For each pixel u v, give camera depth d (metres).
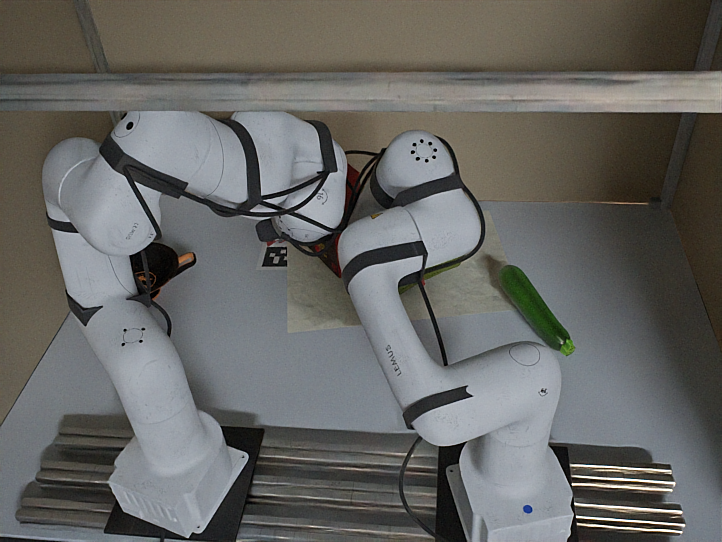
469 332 1.206
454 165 0.829
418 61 1.305
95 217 0.659
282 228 0.875
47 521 0.955
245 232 1.457
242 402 1.121
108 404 1.134
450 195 0.814
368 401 1.107
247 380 1.155
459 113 1.365
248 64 1.348
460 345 1.185
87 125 1.348
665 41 1.229
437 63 1.304
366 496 0.948
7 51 1.102
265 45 1.319
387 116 1.388
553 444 1.028
